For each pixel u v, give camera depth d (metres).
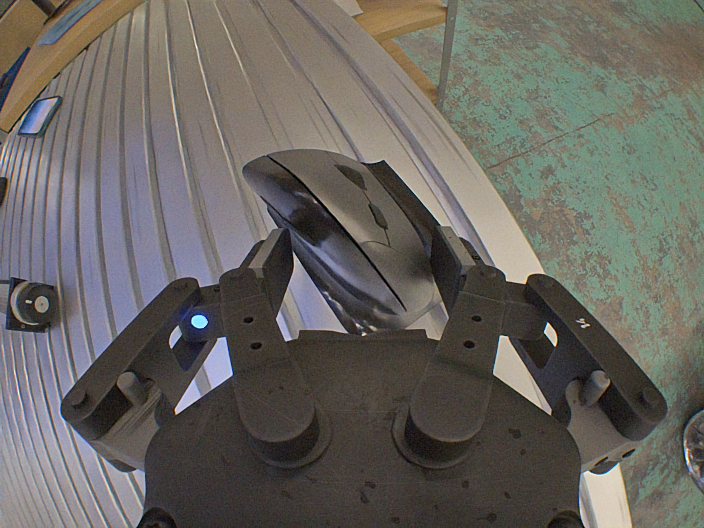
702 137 0.894
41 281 0.217
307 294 0.168
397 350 0.064
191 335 0.090
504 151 1.076
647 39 1.082
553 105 1.086
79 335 0.192
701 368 0.701
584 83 1.085
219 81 0.223
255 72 0.233
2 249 0.258
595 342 0.057
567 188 0.999
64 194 0.236
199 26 0.260
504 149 1.078
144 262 0.193
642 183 0.936
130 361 0.059
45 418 0.183
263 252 0.109
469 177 0.168
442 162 0.172
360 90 0.194
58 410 0.182
